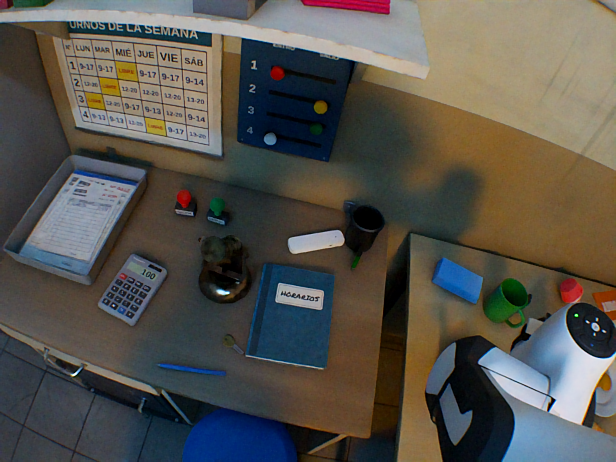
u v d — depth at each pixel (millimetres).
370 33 421
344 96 717
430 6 556
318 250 906
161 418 1248
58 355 759
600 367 279
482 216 911
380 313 826
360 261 904
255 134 833
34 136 820
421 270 915
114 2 406
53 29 624
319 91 718
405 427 675
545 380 314
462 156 785
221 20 389
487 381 246
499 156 761
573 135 669
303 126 793
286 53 665
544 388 304
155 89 777
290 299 795
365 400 701
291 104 754
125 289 749
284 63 683
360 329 795
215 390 672
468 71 632
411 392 722
